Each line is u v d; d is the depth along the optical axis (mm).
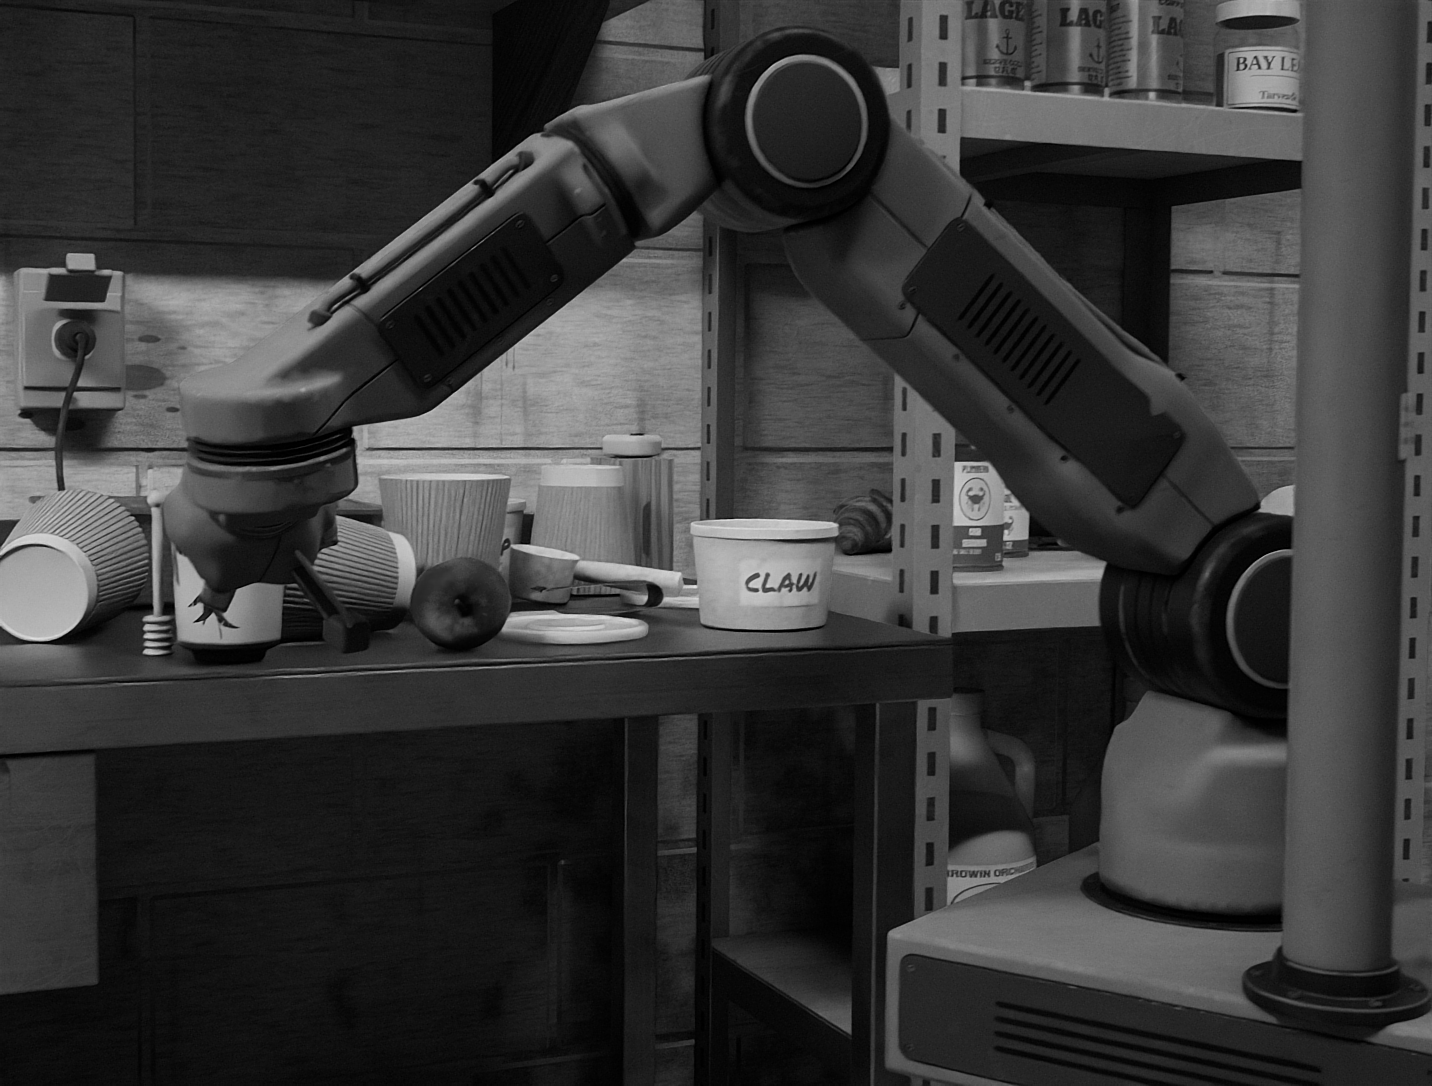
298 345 973
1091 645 2283
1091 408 1107
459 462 1974
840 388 2136
